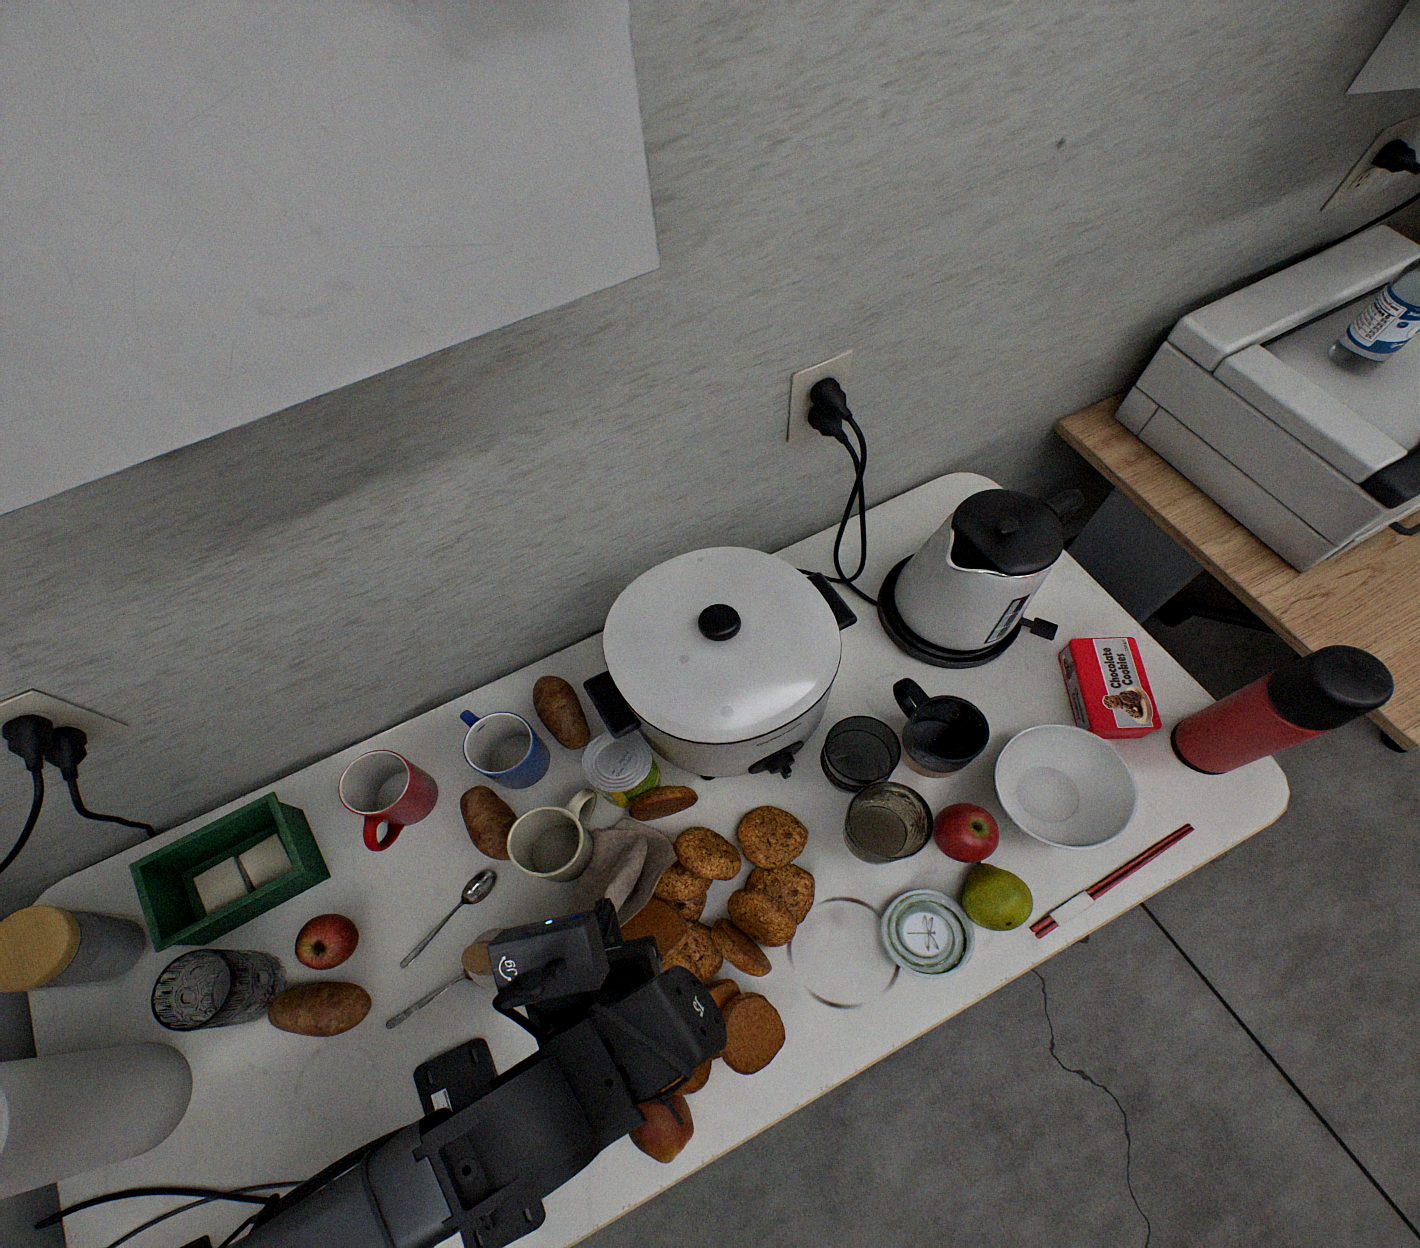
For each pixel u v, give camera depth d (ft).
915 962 2.748
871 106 1.864
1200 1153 4.432
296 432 1.875
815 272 2.249
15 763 2.411
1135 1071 4.632
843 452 3.214
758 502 3.231
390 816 2.889
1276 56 2.403
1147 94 2.276
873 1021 2.700
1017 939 2.801
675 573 2.836
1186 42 2.174
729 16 1.534
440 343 1.276
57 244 0.914
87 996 2.856
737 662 2.605
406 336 1.235
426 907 2.948
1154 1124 4.506
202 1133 2.637
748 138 1.781
